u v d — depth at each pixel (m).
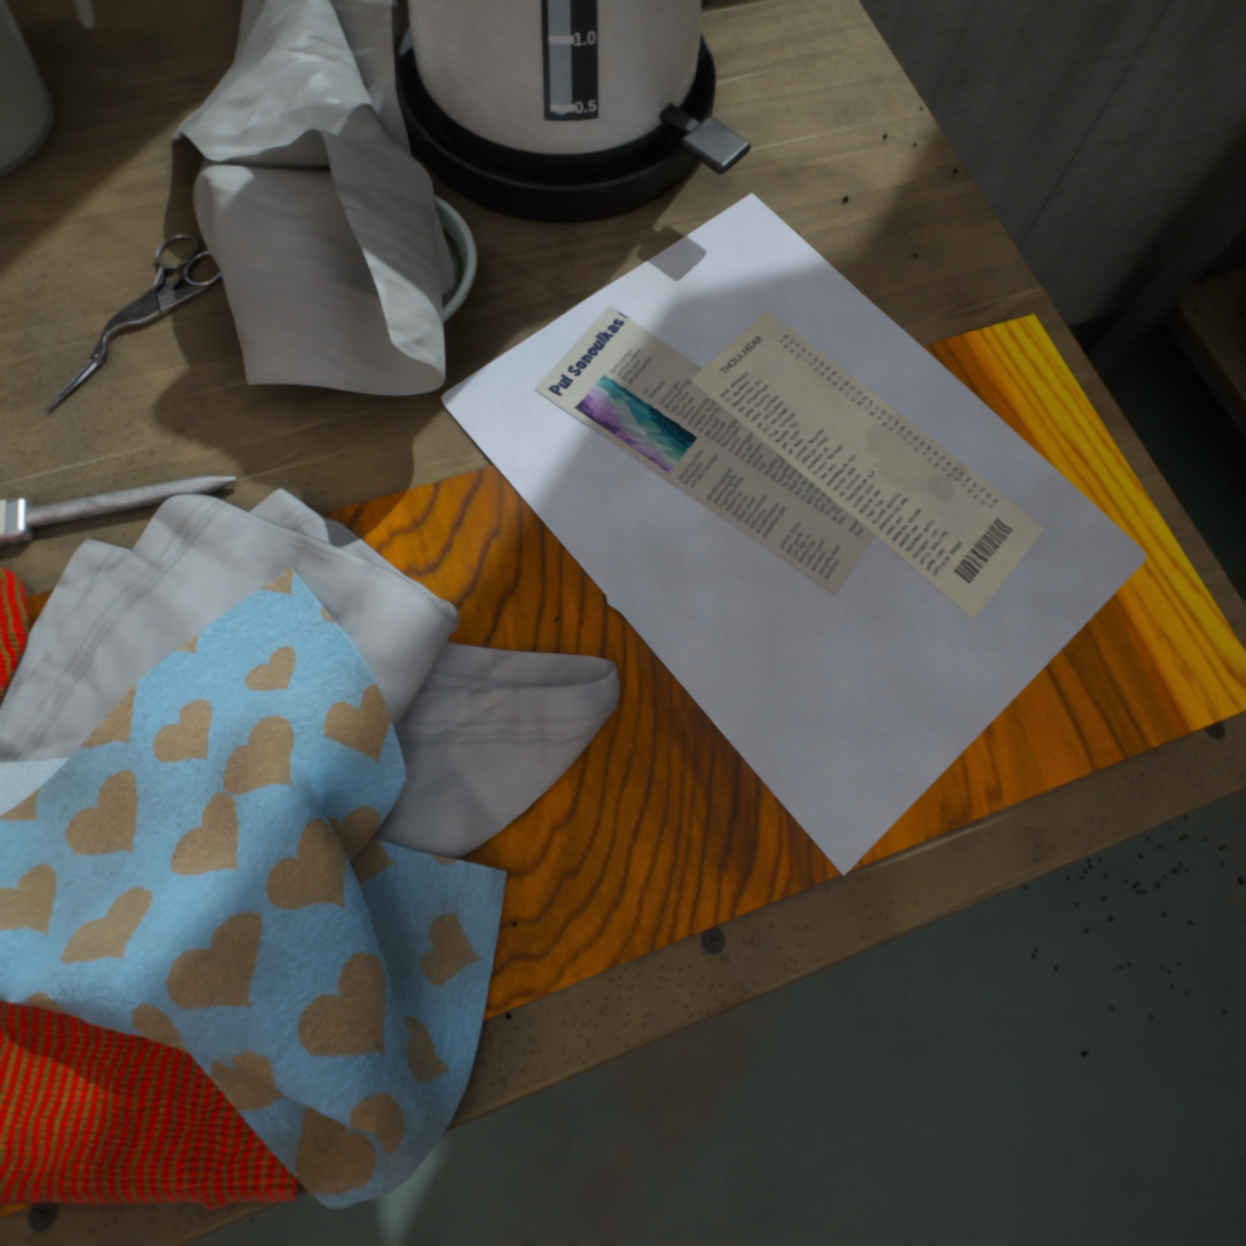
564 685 0.345
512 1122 1.071
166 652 0.336
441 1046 0.296
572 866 0.328
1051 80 0.935
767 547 0.385
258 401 0.400
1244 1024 1.170
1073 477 0.412
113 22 0.491
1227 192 1.160
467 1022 0.300
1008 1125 1.105
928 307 0.448
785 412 0.414
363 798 0.315
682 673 0.360
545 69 0.391
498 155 0.434
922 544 0.391
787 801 0.343
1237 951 1.207
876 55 0.523
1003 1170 1.085
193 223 0.438
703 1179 1.061
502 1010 0.308
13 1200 0.273
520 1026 0.308
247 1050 0.260
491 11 0.374
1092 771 0.356
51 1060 0.286
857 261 0.458
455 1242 1.020
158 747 0.317
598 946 0.318
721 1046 1.118
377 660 0.331
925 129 0.500
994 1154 1.091
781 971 0.320
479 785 0.327
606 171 0.443
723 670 0.362
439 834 0.318
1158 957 1.196
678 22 0.405
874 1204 1.062
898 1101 1.107
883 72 0.517
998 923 1.200
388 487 0.387
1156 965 1.192
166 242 0.429
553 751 0.330
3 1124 0.279
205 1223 0.280
